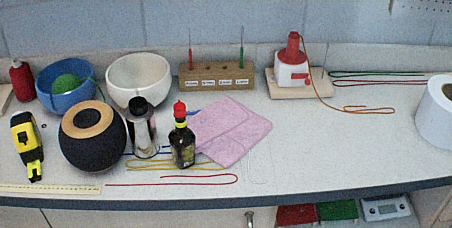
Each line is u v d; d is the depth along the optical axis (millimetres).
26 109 883
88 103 724
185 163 735
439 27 963
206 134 812
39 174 717
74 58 893
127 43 954
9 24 879
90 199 691
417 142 805
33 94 896
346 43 963
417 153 780
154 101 836
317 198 723
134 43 955
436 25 959
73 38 929
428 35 980
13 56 944
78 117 700
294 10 922
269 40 975
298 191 712
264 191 713
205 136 807
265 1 903
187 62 959
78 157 671
